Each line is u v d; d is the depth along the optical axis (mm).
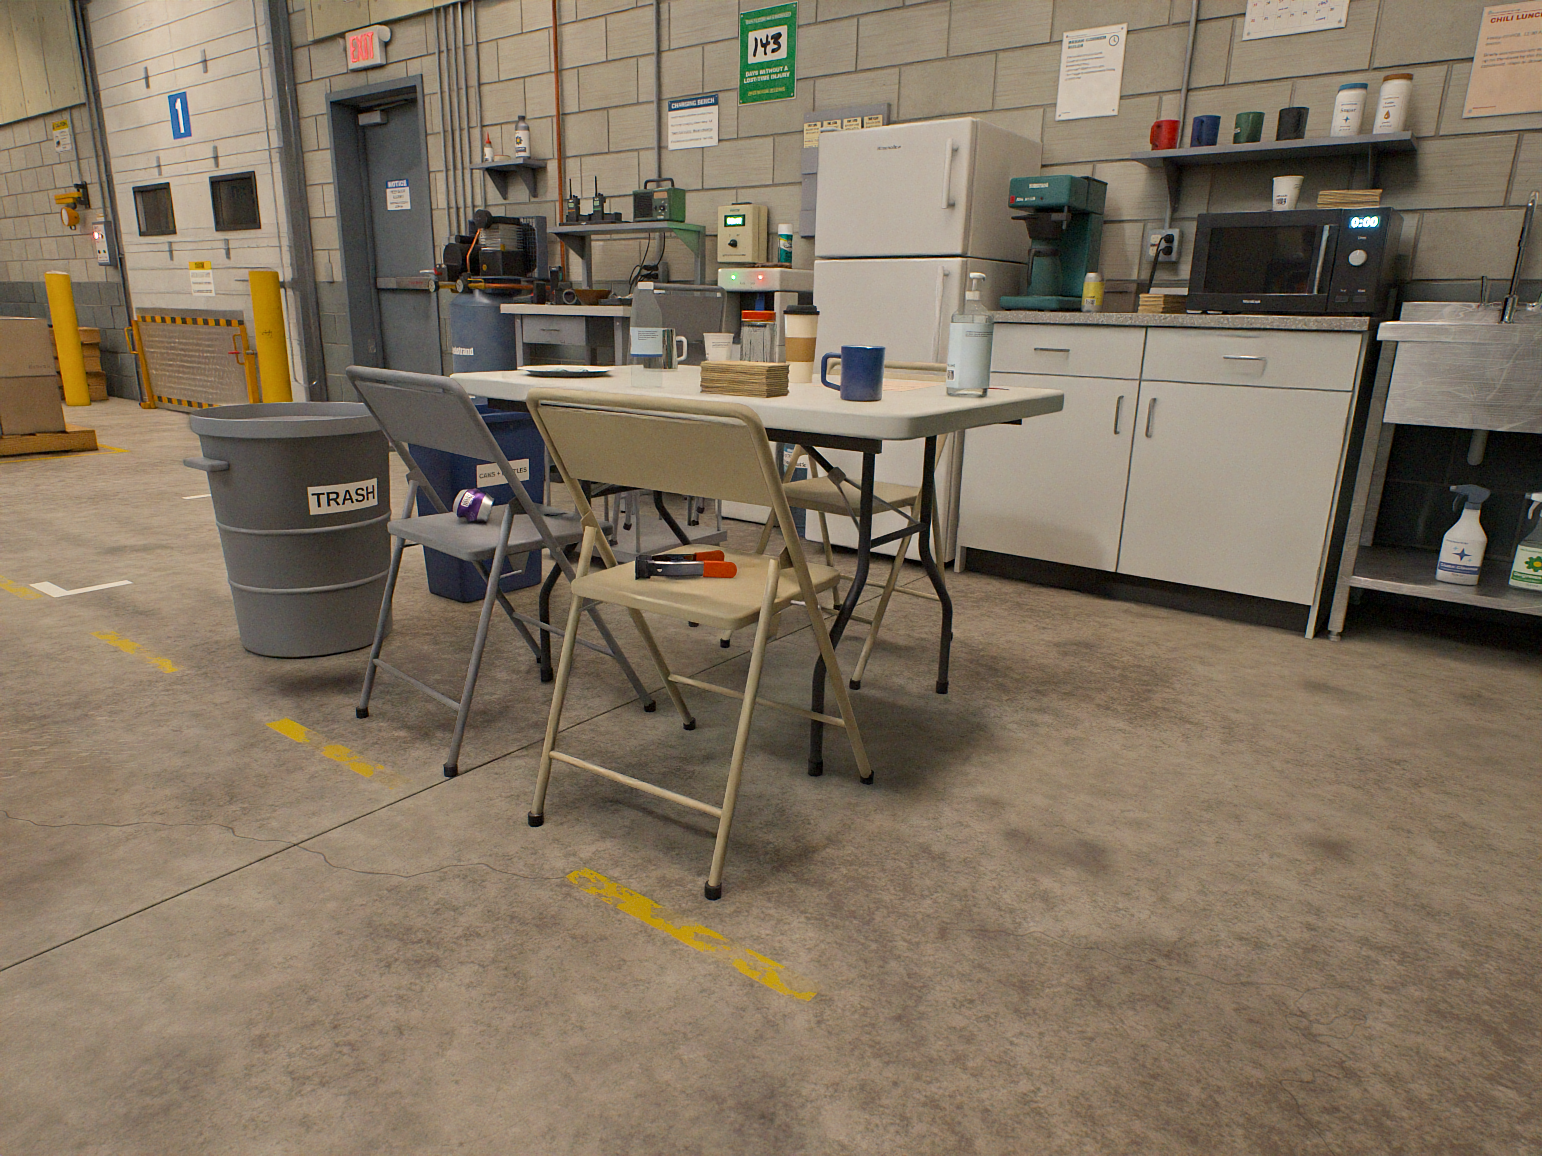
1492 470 2952
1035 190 3157
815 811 1804
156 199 8248
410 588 3159
